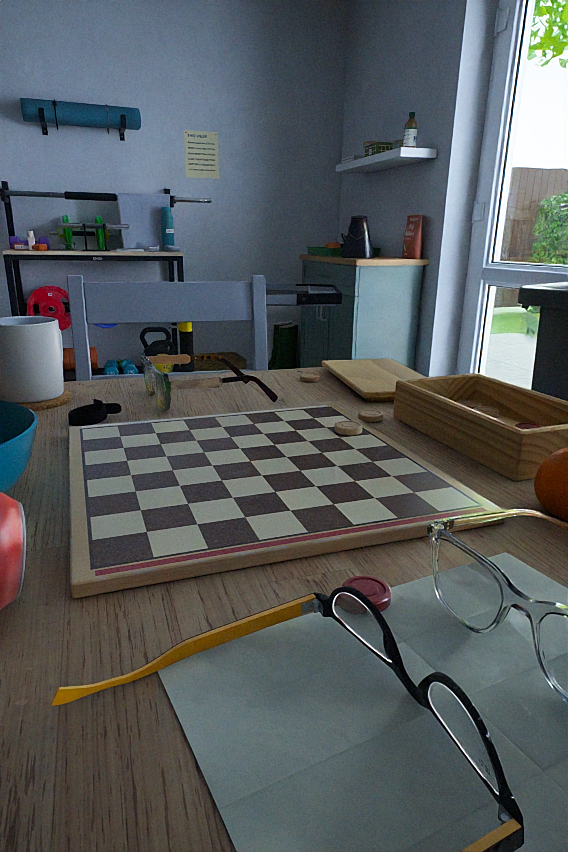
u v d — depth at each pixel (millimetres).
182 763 235
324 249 3396
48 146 3402
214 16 3465
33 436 442
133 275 3747
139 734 248
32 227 3498
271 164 3803
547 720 257
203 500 438
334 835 207
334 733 248
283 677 279
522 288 774
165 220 3493
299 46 3650
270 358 4197
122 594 342
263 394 775
